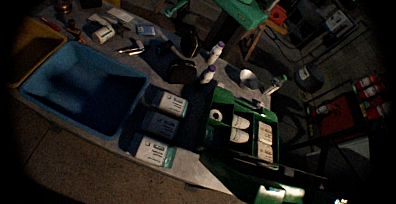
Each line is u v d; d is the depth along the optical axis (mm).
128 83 524
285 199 267
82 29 559
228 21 1151
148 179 1029
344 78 2010
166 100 514
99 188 878
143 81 495
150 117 481
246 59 2134
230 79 751
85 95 451
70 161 877
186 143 515
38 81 356
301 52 3263
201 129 521
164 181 1064
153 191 1002
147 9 1900
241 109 613
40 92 376
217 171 305
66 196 772
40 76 358
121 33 628
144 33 667
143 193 971
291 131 1861
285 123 1884
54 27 496
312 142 1107
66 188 793
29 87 331
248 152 537
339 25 2054
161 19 1904
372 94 1390
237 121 573
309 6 2612
